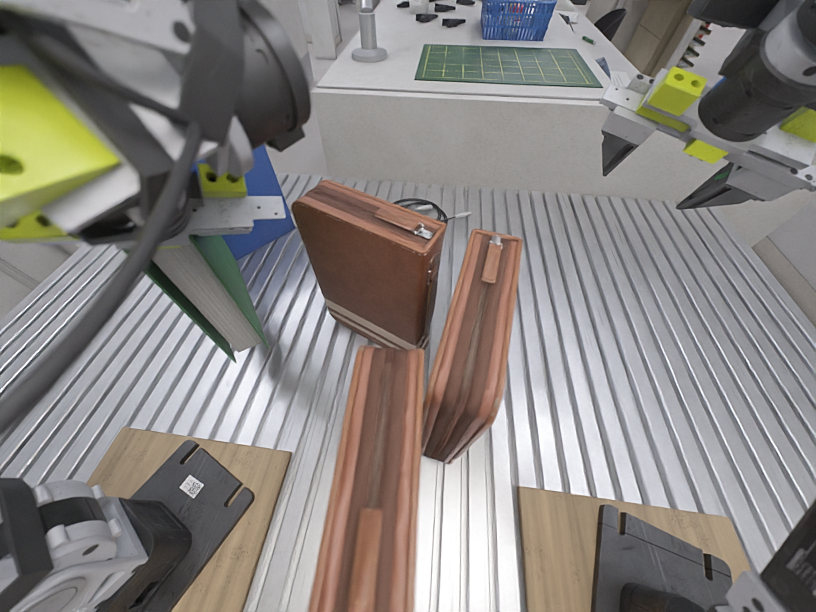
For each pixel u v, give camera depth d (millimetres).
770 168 257
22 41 92
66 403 442
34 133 99
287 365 489
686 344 496
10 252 1167
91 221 116
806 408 433
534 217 708
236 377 465
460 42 909
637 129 287
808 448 402
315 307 543
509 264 263
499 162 763
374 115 710
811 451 400
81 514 227
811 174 252
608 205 717
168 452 392
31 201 100
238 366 475
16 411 57
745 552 343
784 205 759
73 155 105
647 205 717
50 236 178
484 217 692
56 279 586
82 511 229
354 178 790
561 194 744
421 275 298
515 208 712
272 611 313
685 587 307
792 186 260
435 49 861
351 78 734
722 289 564
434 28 1006
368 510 152
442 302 549
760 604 180
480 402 198
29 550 188
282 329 530
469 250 271
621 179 759
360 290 388
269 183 567
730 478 382
